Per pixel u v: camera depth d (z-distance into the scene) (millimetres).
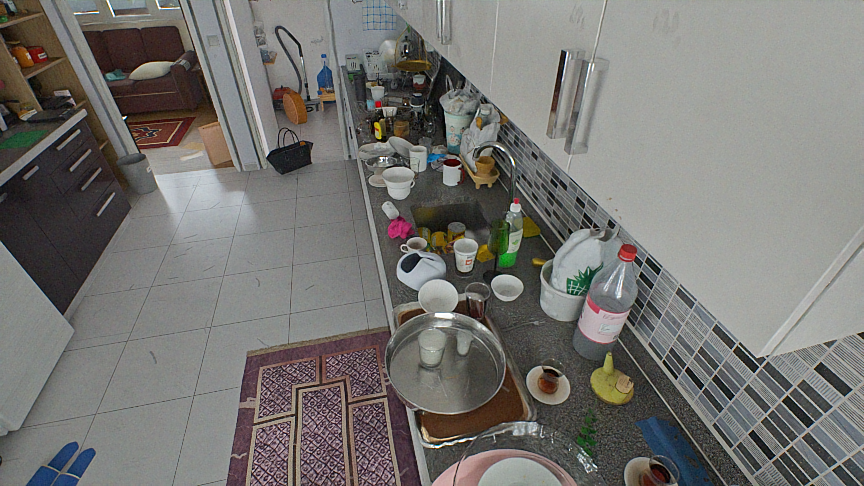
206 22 3035
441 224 1817
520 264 1393
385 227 1565
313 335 2265
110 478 1655
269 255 2822
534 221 1566
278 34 4703
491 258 1414
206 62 3209
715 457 851
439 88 2510
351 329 2301
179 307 2428
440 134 2279
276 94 5002
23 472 1664
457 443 905
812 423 661
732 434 824
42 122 2450
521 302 1251
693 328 889
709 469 856
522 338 1140
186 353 2162
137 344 2206
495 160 1906
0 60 2383
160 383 2015
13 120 2436
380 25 3260
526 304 1244
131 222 3140
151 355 2149
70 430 1815
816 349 640
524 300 1258
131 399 1943
